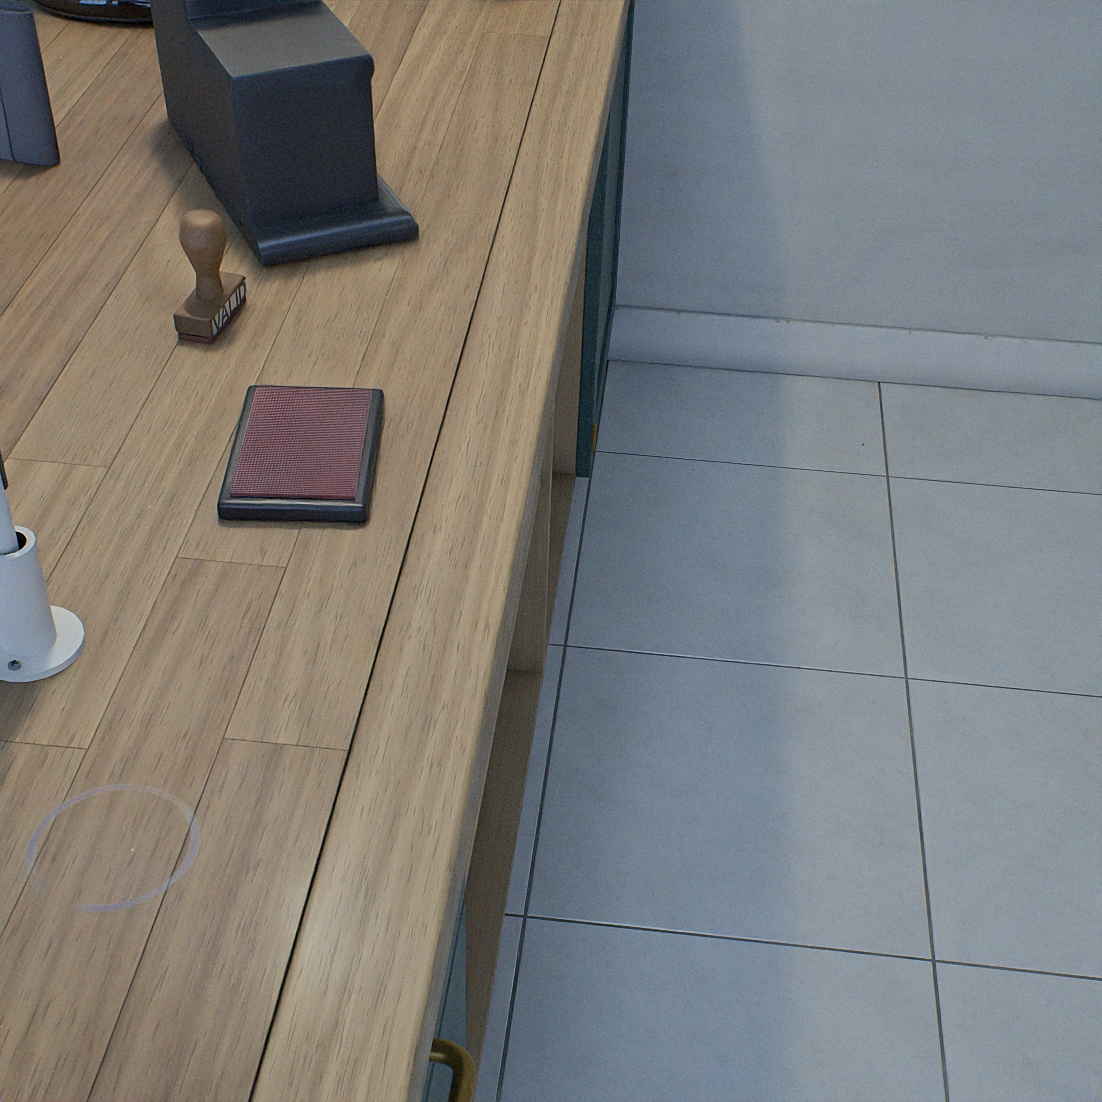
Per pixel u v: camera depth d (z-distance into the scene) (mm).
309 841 652
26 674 716
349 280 1001
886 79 2324
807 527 2323
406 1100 565
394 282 1001
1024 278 2497
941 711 2038
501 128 1178
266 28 1006
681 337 2611
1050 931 1777
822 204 2454
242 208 1015
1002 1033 1674
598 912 1776
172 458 851
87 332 944
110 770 678
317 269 1010
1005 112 2336
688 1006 1686
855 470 2435
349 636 747
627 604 2179
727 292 2565
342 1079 569
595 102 1218
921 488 2405
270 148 985
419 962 608
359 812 664
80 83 1212
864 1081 1625
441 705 714
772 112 2372
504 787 1766
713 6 2284
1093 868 1848
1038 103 2323
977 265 2491
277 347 938
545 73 1257
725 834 1869
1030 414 2567
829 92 2344
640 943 1746
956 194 2422
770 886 1812
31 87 1070
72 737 692
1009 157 2378
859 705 2042
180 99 1106
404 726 703
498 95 1222
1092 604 2210
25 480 832
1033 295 2513
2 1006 588
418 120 1183
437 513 821
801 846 1859
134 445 859
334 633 749
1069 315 2529
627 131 2414
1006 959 1746
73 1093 562
